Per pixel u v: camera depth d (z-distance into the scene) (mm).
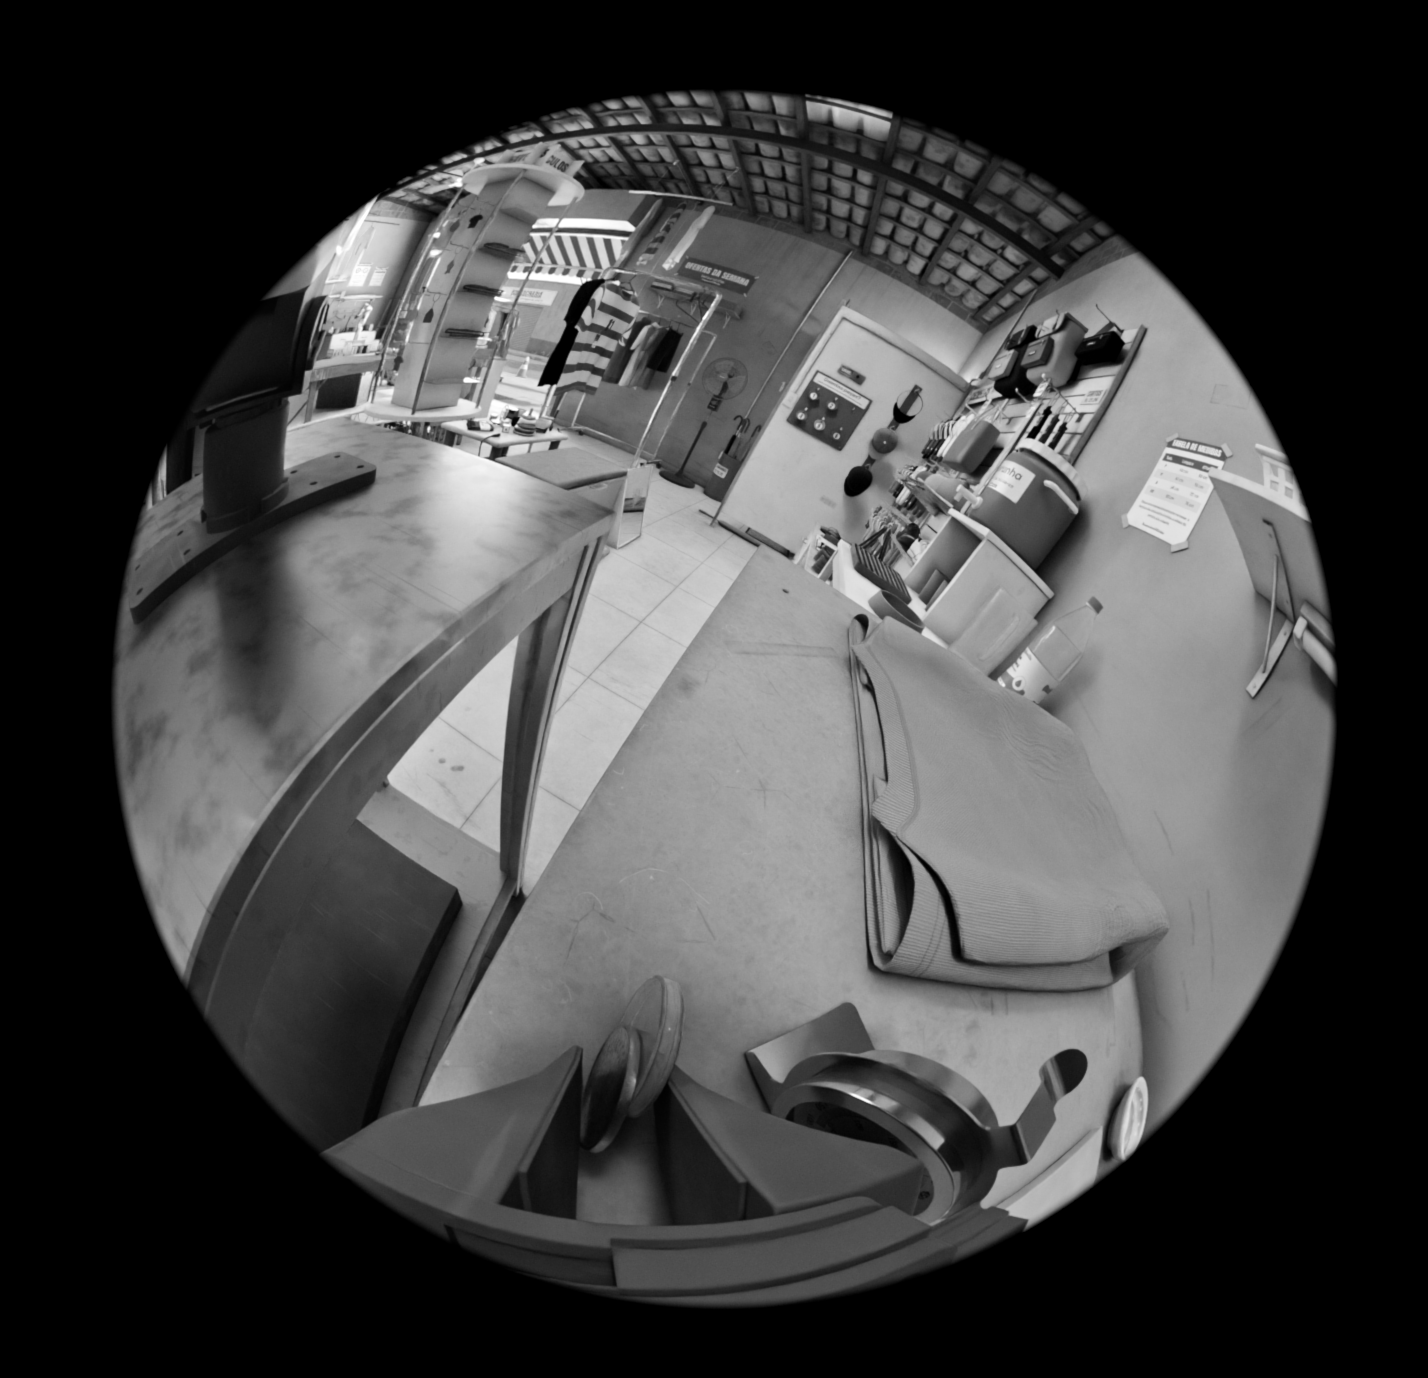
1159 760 333
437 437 2177
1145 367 368
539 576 208
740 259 2278
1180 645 339
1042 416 740
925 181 644
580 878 119
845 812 198
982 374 1774
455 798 837
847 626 382
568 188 316
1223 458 195
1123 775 392
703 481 3800
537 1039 76
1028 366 847
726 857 150
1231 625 231
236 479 66
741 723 210
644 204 1676
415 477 199
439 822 661
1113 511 552
